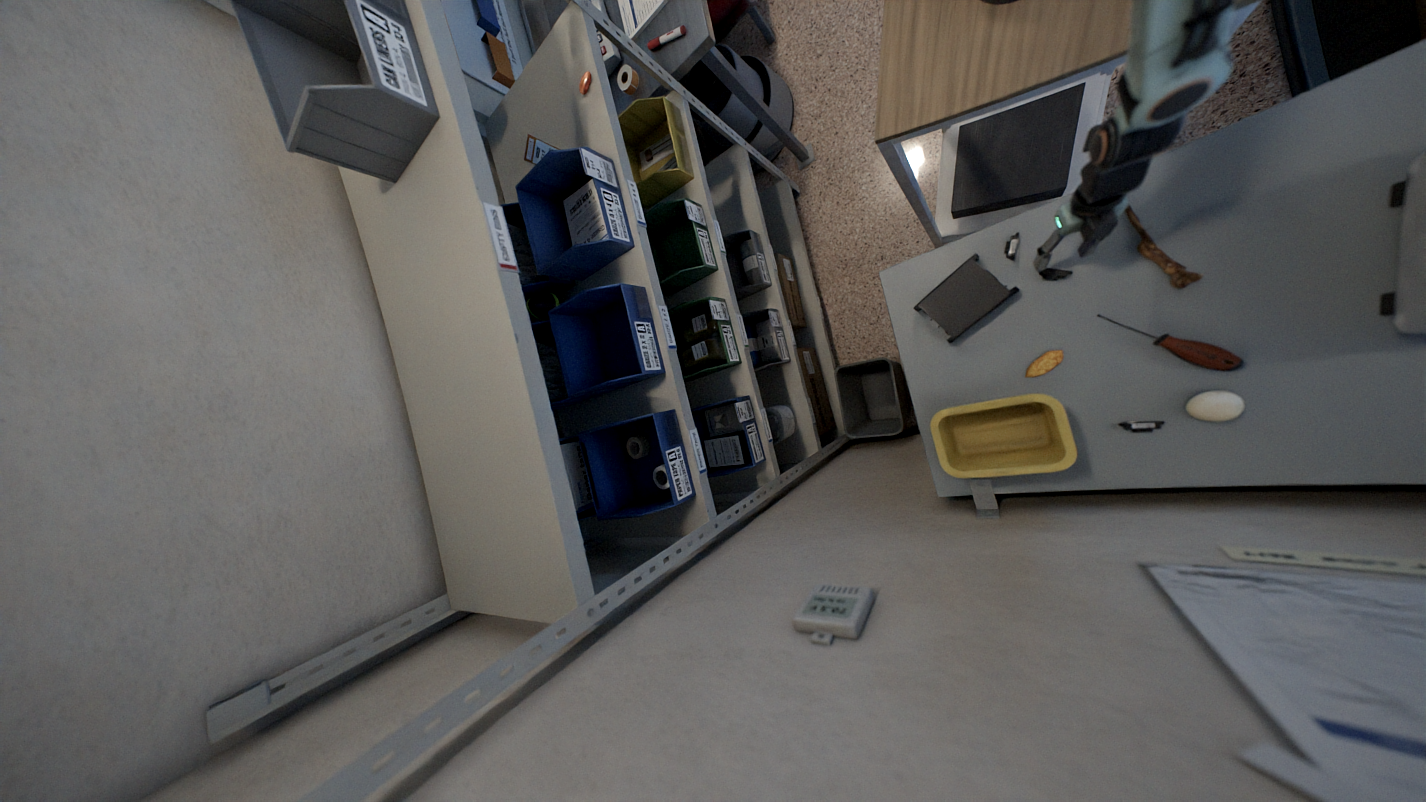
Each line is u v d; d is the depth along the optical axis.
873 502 0.957
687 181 1.220
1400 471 0.551
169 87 0.780
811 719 0.387
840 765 0.338
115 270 0.688
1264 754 0.301
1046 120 1.272
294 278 0.822
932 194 1.654
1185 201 0.599
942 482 0.796
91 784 0.607
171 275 0.721
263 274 0.793
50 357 0.637
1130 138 0.435
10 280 0.635
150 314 0.697
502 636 0.751
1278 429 0.584
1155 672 0.369
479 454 0.726
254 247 0.794
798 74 1.898
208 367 0.722
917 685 0.397
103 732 0.614
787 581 0.666
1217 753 0.307
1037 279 0.684
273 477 0.744
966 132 1.375
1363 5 1.060
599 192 0.864
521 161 1.111
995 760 0.319
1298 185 0.558
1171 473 0.634
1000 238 0.704
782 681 0.443
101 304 0.672
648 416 0.849
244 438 0.731
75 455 0.631
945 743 0.337
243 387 0.743
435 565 0.890
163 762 0.638
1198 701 0.342
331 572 0.773
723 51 1.668
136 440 0.662
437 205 0.693
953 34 0.692
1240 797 0.284
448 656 0.735
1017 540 0.626
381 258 0.847
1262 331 0.580
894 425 1.678
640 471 0.994
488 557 0.752
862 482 1.157
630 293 0.872
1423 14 1.024
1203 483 0.620
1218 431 0.607
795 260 1.860
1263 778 0.292
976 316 0.699
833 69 1.812
